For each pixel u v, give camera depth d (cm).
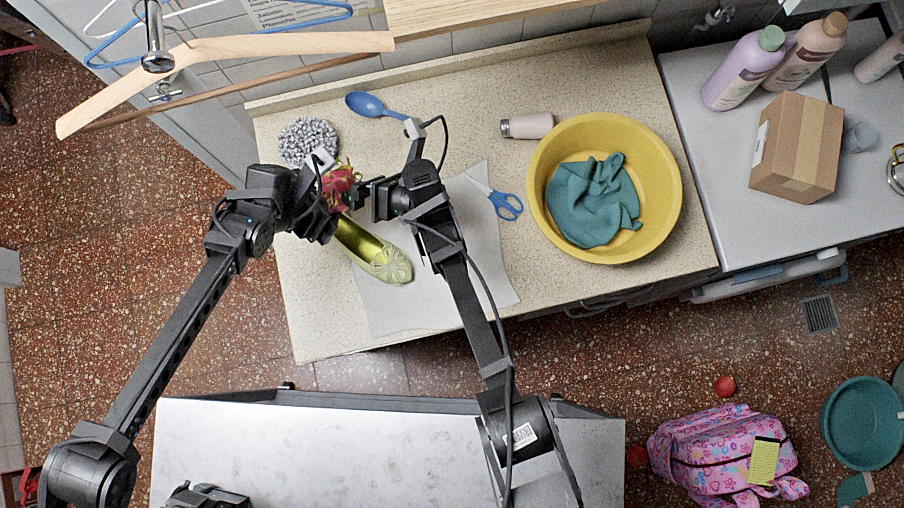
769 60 111.1
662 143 118.0
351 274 124.9
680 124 133.9
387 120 130.6
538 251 125.5
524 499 67.0
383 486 114.9
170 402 117.8
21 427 204.9
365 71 129.1
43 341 210.4
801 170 119.3
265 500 114.5
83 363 209.0
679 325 210.1
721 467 162.5
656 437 197.4
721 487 161.7
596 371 207.6
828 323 209.7
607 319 210.7
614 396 206.1
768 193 129.9
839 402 204.3
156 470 115.5
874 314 210.1
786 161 119.7
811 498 199.2
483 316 83.5
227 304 212.4
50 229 217.7
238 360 209.0
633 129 119.1
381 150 129.4
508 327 210.5
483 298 123.8
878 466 189.7
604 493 114.4
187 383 207.7
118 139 223.6
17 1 80.9
